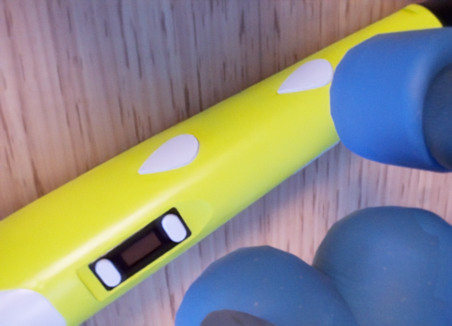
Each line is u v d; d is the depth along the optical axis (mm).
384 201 202
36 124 162
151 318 199
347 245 83
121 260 143
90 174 158
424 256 79
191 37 162
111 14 154
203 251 193
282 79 157
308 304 76
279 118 149
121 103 165
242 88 172
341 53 157
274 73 173
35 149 165
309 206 195
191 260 193
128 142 171
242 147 147
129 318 197
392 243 80
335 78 107
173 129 160
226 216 151
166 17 158
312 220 198
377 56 98
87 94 162
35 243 142
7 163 164
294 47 171
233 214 153
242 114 152
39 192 170
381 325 76
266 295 75
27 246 142
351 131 105
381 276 79
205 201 146
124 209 143
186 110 171
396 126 93
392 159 101
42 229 145
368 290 78
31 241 143
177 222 144
